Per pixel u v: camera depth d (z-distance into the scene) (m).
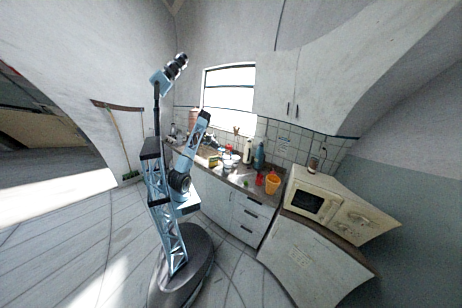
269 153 1.296
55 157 2.455
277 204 0.782
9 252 1.163
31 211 1.444
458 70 0.623
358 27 0.528
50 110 2.947
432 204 0.511
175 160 1.692
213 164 1.222
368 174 0.646
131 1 1.441
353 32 0.533
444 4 0.479
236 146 1.425
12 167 2.162
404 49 0.499
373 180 0.623
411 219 0.529
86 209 1.372
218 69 1.538
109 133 1.419
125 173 1.665
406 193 0.547
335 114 0.593
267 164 1.326
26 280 1.004
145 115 1.788
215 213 1.345
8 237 1.260
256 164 1.237
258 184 0.992
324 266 0.615
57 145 2.893
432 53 0.653
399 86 0.682
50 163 2.260
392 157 0.605
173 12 1.742
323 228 0.599
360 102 0.729
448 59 0.647
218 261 0.987
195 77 1.761
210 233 1.326
